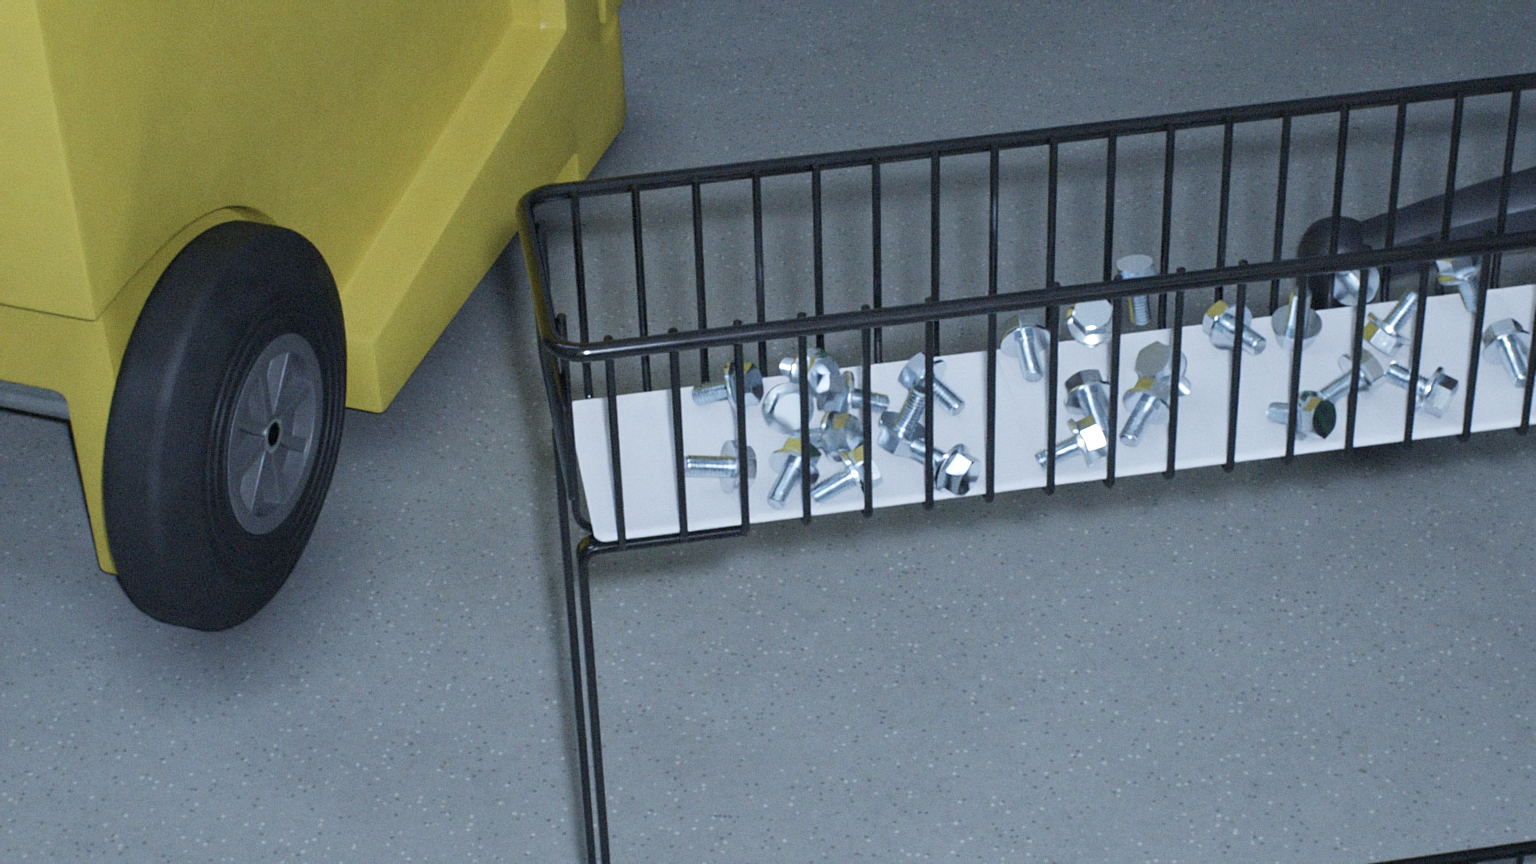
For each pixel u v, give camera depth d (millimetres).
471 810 1552
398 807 1556
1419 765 1558
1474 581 1668
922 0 2169
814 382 1128
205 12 1563
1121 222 1946
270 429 1633
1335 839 1520
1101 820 1534
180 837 1543
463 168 1828
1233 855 1513
